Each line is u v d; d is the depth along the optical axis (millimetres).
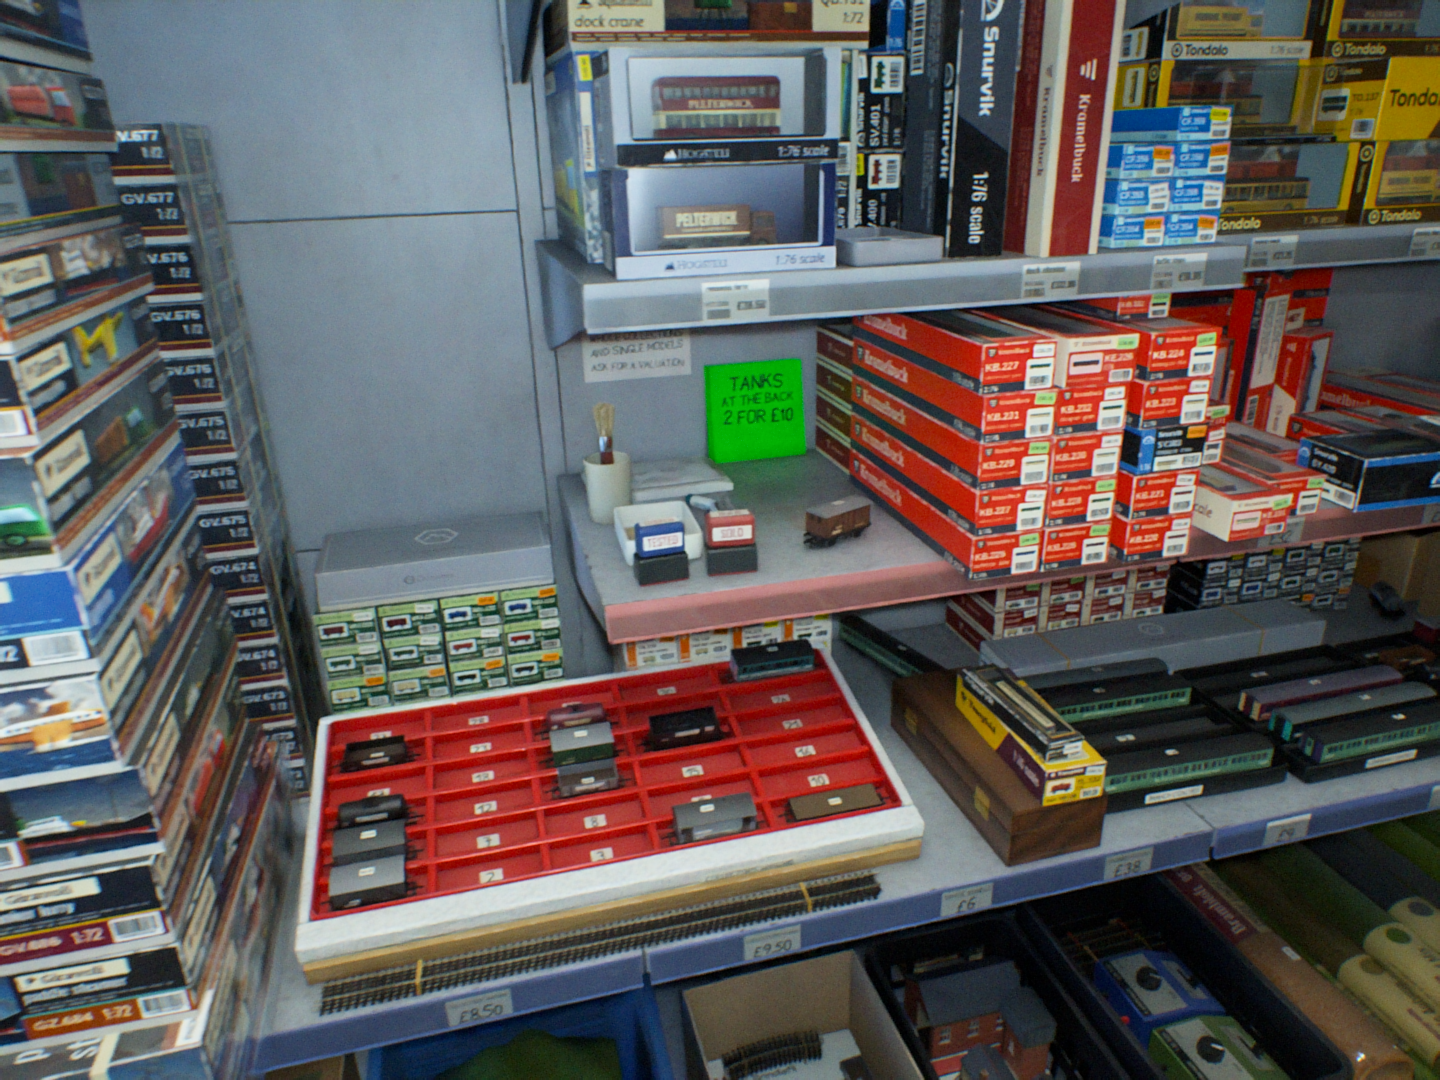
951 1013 1389
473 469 1337
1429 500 1171
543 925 990
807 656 1278
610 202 838
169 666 783
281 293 1199
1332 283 1585
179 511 852
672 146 824
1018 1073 1361
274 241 1177
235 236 1164
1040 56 882
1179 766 1163
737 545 1026
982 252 932
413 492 1327
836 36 973
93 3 1051
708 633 1339
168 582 804
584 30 909
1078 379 946
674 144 823
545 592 1255
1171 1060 1292
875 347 1165
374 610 1207
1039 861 1085
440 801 1107
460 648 1255
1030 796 1073
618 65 790
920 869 1078
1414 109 1096
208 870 794
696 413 1389
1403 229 1136
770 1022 1454
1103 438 980
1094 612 1499
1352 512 1180
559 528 1398
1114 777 1147
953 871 1074
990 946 1537
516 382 1310
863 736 1191
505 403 1316
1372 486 1144
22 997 703
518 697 1241
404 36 1135
